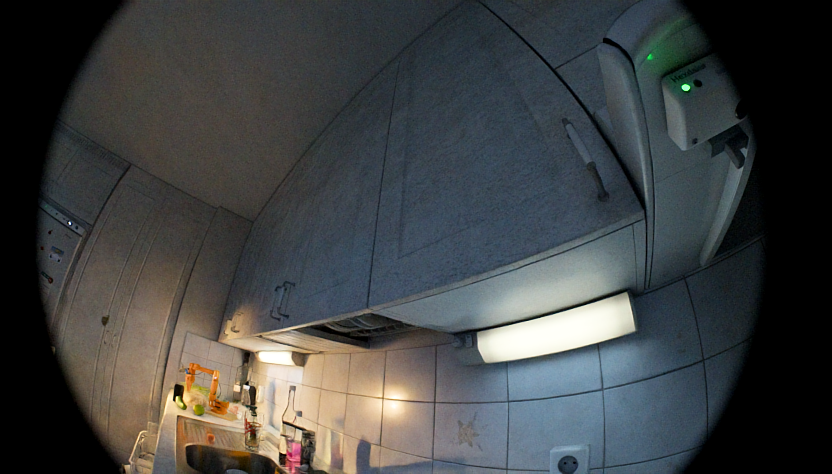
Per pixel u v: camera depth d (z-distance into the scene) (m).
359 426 0.751
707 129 0.078
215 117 1.294
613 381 0.345
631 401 0.300
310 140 1.497
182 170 1.666
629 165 0.184
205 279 1.786
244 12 0.797
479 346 0.521
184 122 1.288
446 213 0.380
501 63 0.429
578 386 0.391
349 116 1.079
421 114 0.573
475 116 0.422
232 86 1.134
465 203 0.360
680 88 0.074
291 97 1.237
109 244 1.257
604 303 0.368
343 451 0.744
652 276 0.310
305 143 1.516
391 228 0.469
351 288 0.486
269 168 1.695
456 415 0.550
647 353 0.318
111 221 1.305
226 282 1.914
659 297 0.338
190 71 0.999
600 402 0.344
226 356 1.681
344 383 0.902
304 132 1.444
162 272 1.566
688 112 0.076
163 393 1.198
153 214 1.620
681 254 0.247
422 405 0.631
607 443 0.292
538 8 0.408
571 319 0.404
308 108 1.303
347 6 0.843
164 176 1.709
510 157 0.329
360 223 0.564
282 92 1.205
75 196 1.046
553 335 0.419
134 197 1.507
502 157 0.340
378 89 0.946
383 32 0.954
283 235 1.056
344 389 0.887
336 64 1.089
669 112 0.092
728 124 0.067
